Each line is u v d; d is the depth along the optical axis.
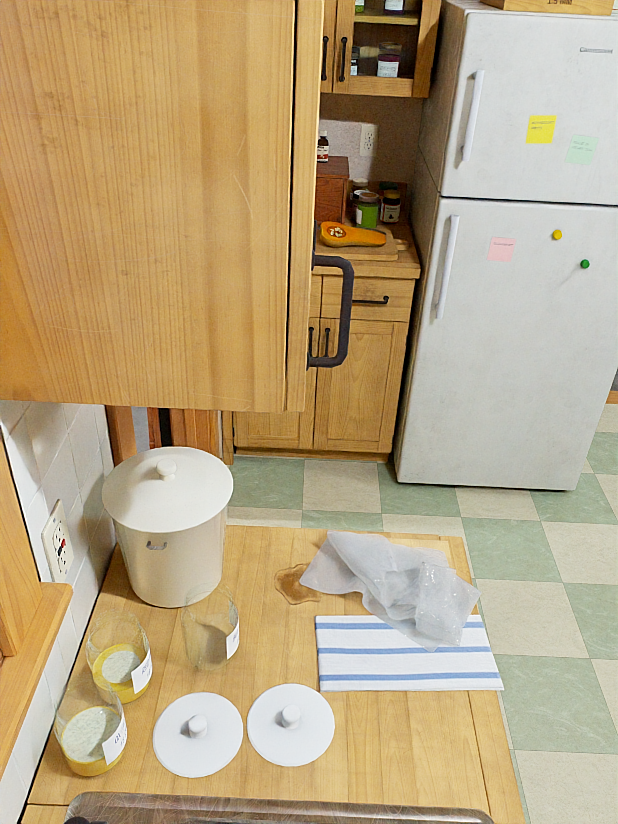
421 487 2.767
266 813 0.851
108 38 0.516
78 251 0.612
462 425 2.553
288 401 0.702
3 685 0.748
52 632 0.811
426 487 2.768
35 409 0.824
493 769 0.911
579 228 2.118
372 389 2.610
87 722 0.899
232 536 1.240
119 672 0.961
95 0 0.502
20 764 0.831
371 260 2.327
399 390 2.602
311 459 2.883
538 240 2.143
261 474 2.789
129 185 0.578
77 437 0.982
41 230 0.602
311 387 2.602
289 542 1.234
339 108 2.602
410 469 2.679
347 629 1.082
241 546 1.221
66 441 0.937
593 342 2.343
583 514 2.677
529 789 1.796
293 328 0.654
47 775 0.879
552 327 2.314
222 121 0.547
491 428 2.558
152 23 0.509
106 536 1.154
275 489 2.718
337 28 2.148
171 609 1.102
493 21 1.807
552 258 2.175
